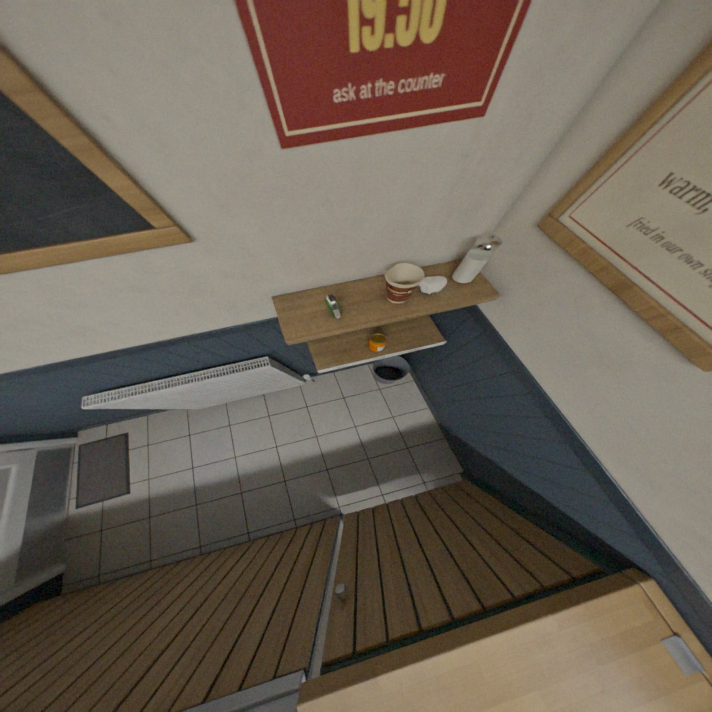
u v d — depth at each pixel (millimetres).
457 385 977
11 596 997
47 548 1155
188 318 546
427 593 583
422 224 432
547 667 414
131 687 527
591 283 366
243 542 1210
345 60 208
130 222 292
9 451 1160
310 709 397
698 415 310
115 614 814
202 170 264
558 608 451
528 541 678
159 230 308
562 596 472
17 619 945
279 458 1386
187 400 1097
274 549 988
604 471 470
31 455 1233
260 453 1397
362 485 1317
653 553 441
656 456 376
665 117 238
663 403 340
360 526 1004
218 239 357
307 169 290
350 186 325
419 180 342
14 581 1027
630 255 305
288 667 485
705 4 202
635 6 220
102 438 1448
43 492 1220
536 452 661
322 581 719
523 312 510
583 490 551
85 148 215
